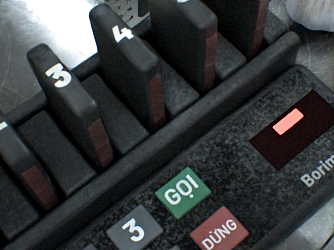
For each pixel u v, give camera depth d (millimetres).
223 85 350
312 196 337
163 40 352
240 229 327
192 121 342
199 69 333
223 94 348
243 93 362
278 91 369
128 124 341
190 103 347
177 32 325
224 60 358
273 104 365
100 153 319
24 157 269
